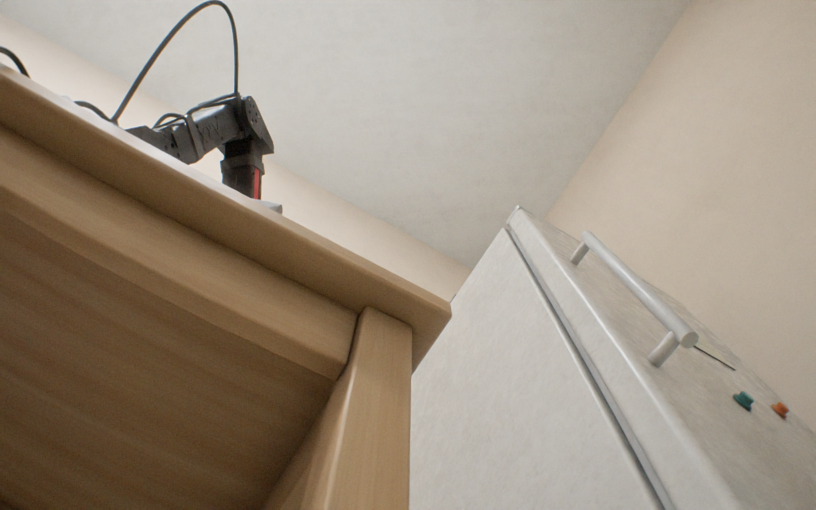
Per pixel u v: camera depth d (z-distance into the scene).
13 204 0.259
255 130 0.700
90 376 0.390
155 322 0.369
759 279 1.075
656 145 1.814
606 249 0.707
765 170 1.214
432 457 0.811
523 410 0.628
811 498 0.397
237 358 0.381
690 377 0.547
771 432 0.534
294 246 0.345
